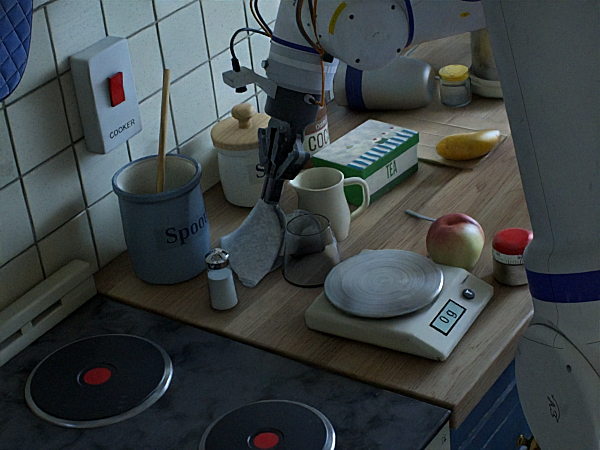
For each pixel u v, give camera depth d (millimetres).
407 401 1439
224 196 1933
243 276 1701
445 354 1486
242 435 1404
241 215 1873
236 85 1632
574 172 1028
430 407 1424
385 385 1472
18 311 1601
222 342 1587
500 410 1650
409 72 2069
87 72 1618
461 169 1927
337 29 1477
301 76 1643
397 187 1898
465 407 1446
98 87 1639
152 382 1512
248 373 1522
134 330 1632
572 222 1041
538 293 1081
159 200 1641
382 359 1514
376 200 1869
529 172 1064
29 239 1638
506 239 1611
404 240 1757
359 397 1456
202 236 1709
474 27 1590
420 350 1492
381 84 2079
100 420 1460
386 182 1874
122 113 1691
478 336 1533
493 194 1846
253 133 1844
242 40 1953
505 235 1621
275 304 1648
